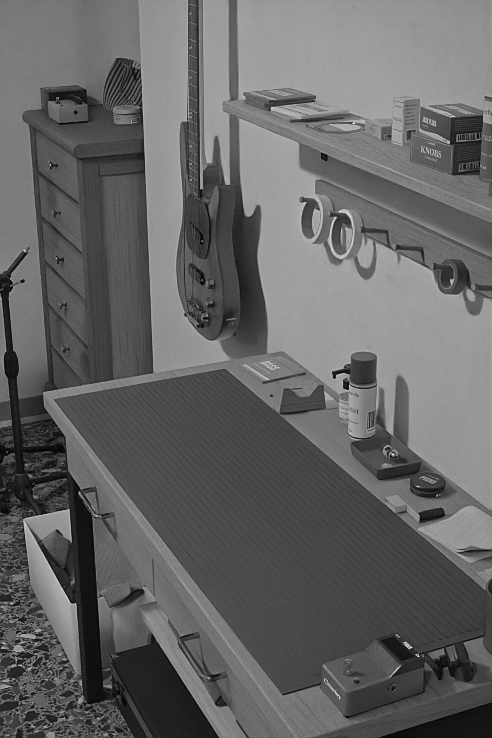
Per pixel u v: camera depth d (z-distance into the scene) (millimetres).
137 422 2363
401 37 2080
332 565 1870
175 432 2317
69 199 3576
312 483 2121
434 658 1653
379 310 2309
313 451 2238
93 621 2679
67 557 3201
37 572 3084
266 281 2780
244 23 2662
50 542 3156
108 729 2674
